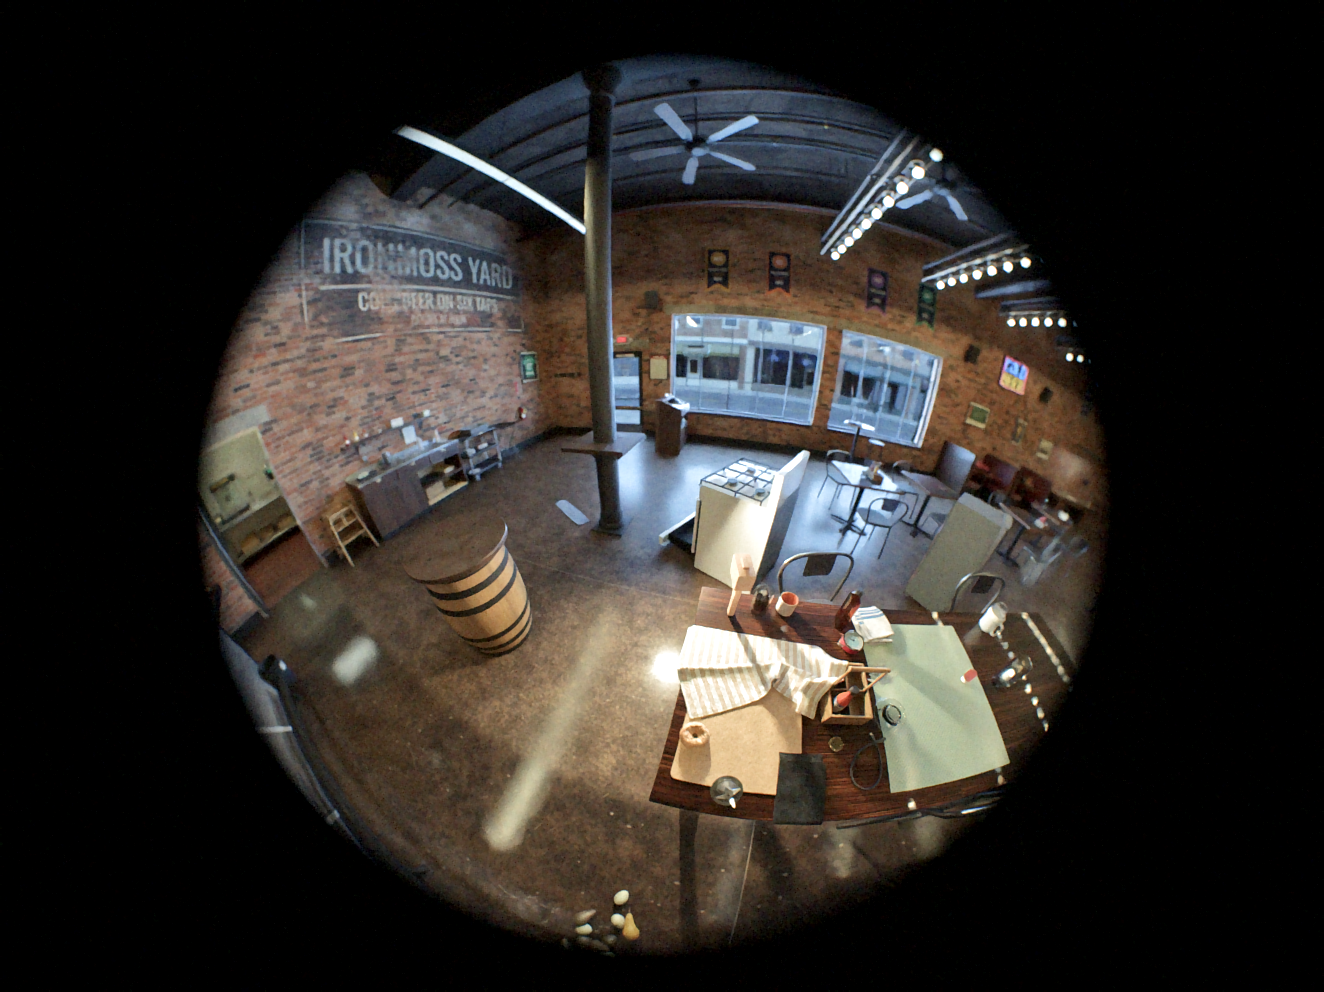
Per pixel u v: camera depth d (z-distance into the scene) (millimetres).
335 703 899
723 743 593
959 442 4199
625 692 1493
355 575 2078
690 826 779
